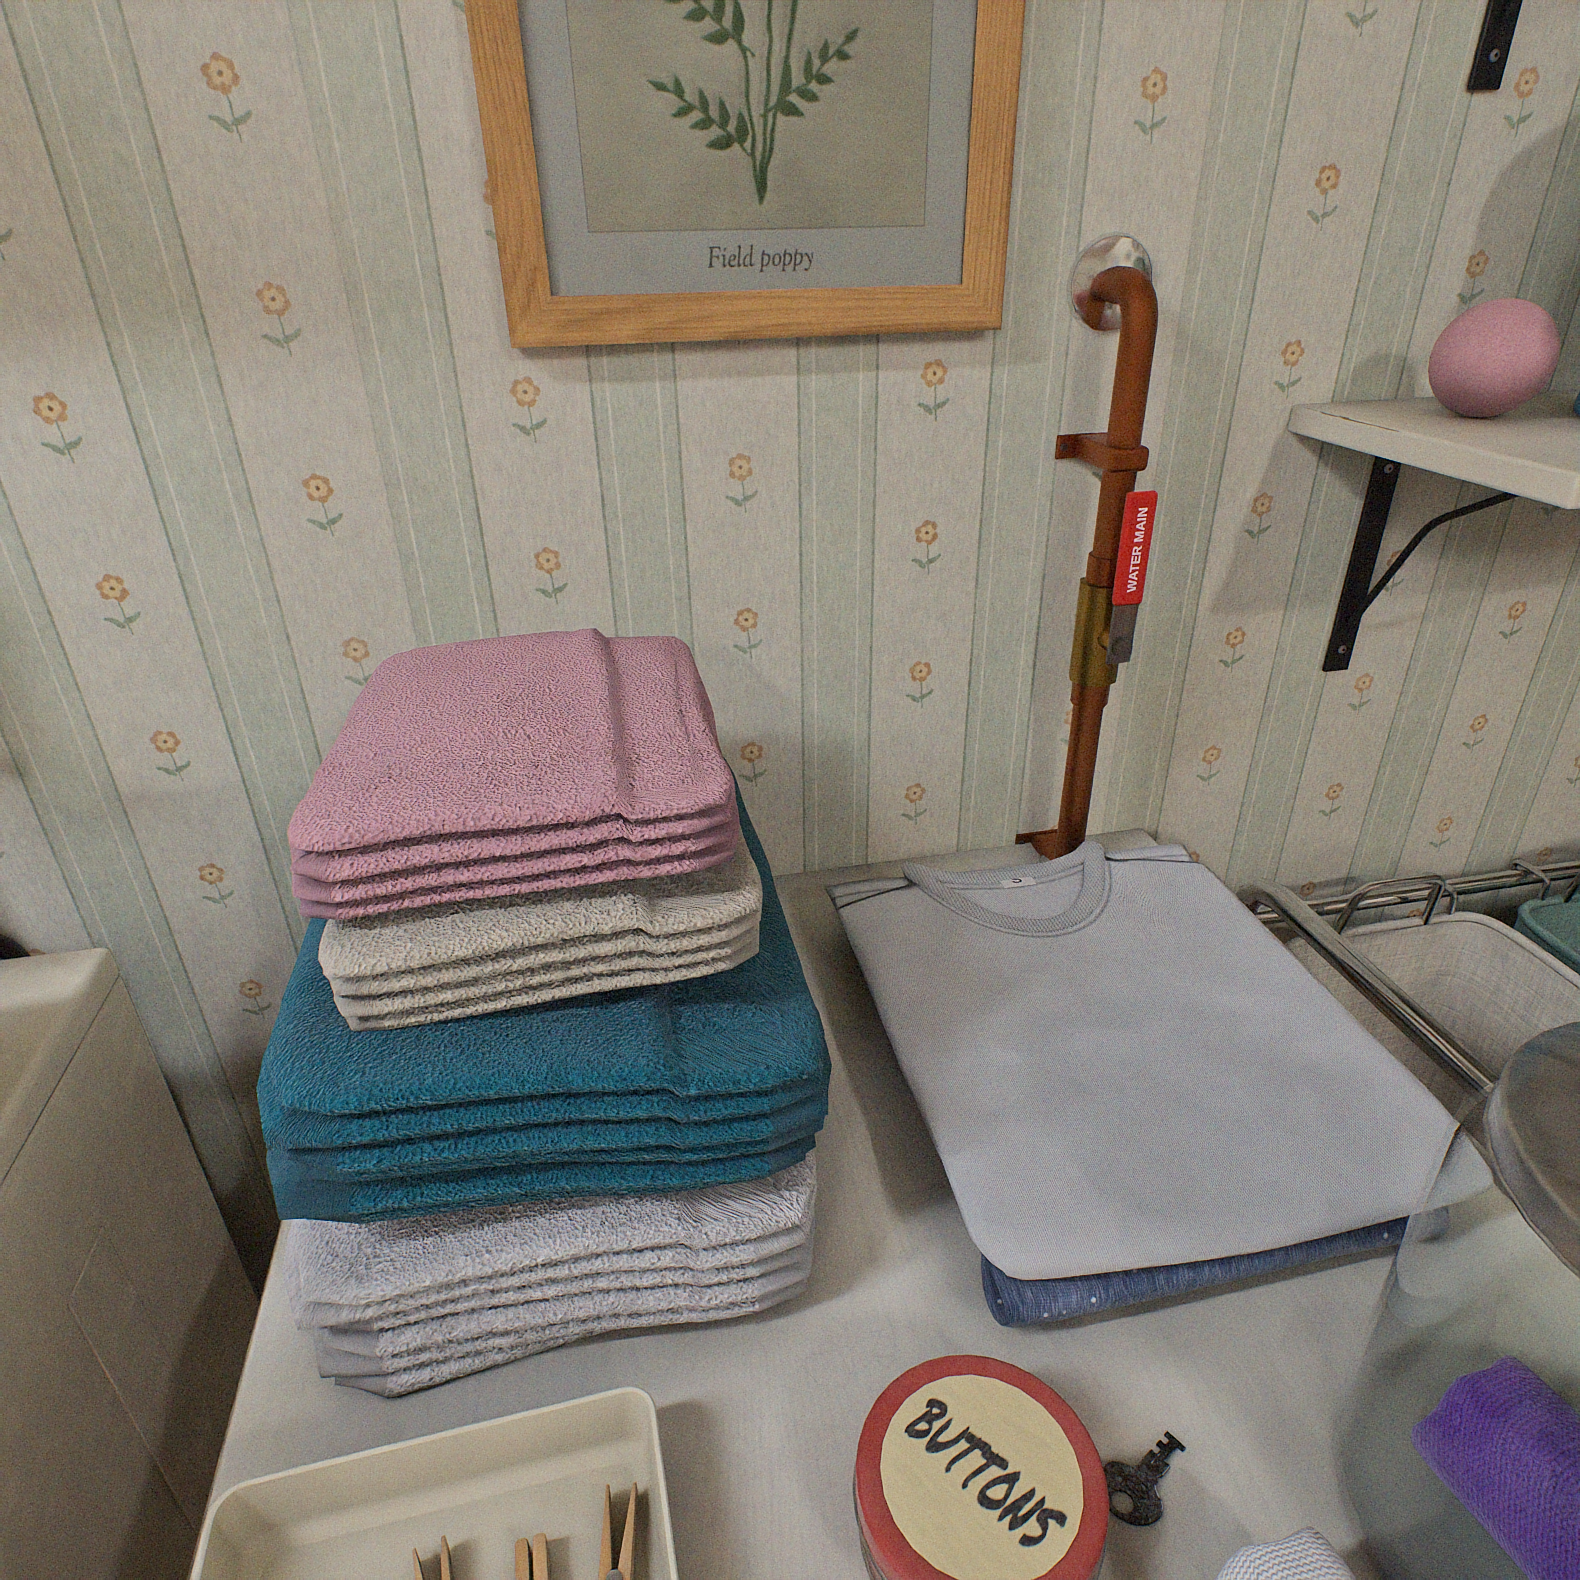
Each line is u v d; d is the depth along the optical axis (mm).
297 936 770
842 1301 502
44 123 523
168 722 676
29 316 559
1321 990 628
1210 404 722
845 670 760
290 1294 446
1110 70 611
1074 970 656
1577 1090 346
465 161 567
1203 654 819
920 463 699
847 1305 500
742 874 462
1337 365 728
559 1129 425
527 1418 423
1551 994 867
